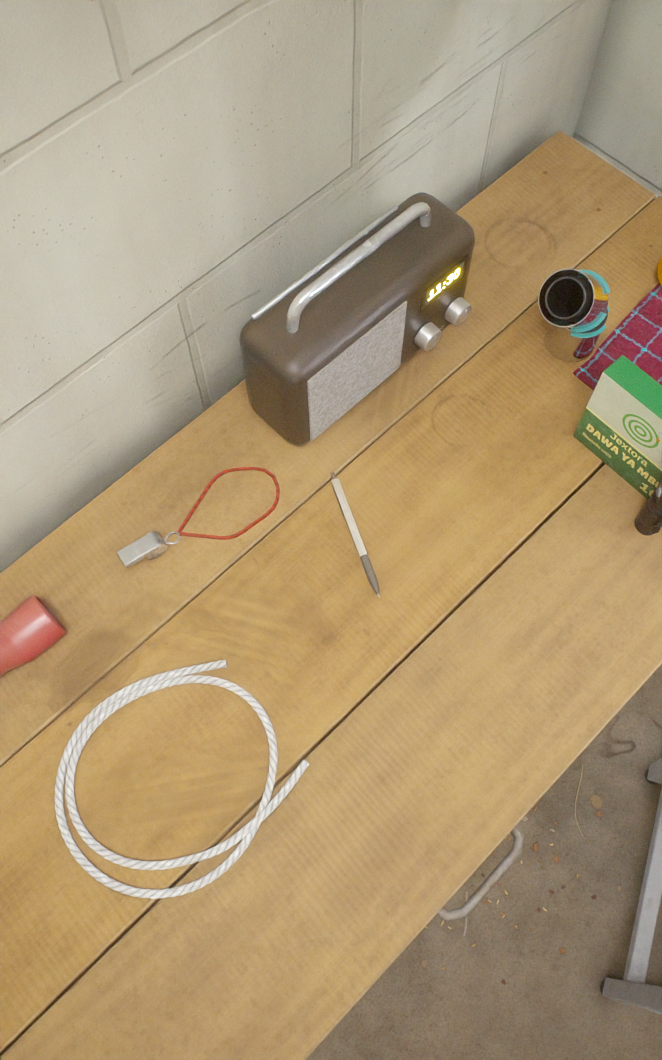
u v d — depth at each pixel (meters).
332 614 0.874
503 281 1.040
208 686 0.846
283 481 0.933
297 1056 0.722
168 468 0.940
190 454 0.946
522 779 0.810
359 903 0.768
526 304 1.027
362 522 0.915
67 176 0.643
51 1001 0.740
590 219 1.078
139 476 0.936
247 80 0.709
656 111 1.113
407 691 0.843
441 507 0.921
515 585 0.887
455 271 0.894
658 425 0.833
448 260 0.872
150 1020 0.732
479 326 1.014
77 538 0.907
